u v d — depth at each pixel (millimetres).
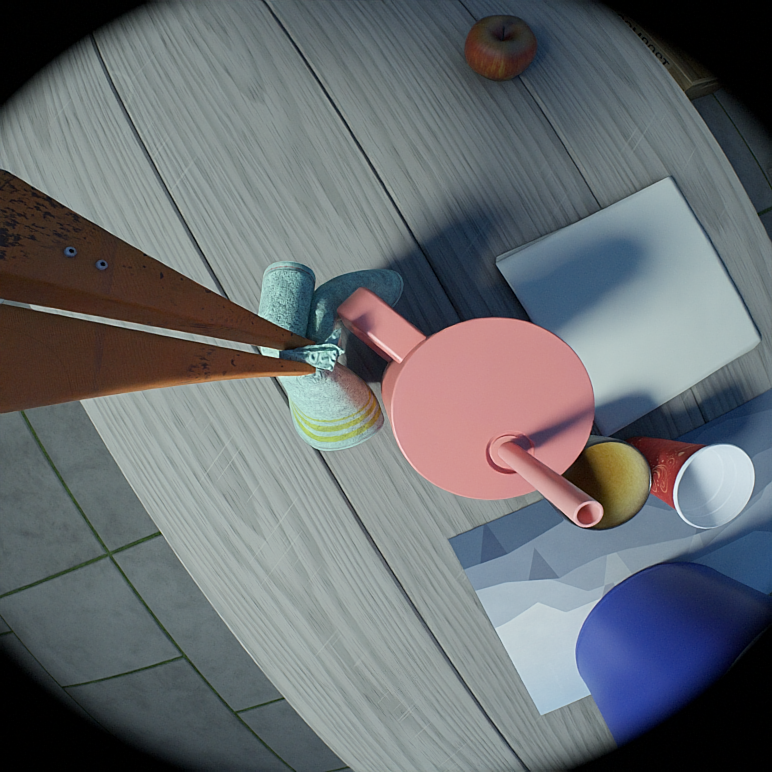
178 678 1219
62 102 371
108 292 108
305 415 249
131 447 396
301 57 378
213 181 383
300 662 415
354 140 386
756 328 398
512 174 391
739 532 421
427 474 170
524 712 429
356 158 386
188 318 130
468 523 411
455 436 169
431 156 388
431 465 169
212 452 398
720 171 397
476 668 422
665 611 344
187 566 405
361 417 277
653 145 393
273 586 408
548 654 422
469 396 168
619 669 334
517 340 167
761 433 415
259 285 391
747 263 404
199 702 1227
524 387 169
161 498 400
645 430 411
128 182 380
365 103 383
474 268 396
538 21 381
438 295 396
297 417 278
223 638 1213
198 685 1222
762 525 422
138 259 117
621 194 395
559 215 395
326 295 213
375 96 383
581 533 414
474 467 170
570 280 389
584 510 119
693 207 398
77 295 105
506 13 380
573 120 389
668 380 399
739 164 1173
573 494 117
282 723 1240
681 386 399
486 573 413
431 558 412
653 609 355
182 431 396
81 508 1176
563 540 414
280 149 383
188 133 379
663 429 412
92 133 375
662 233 389
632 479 337
